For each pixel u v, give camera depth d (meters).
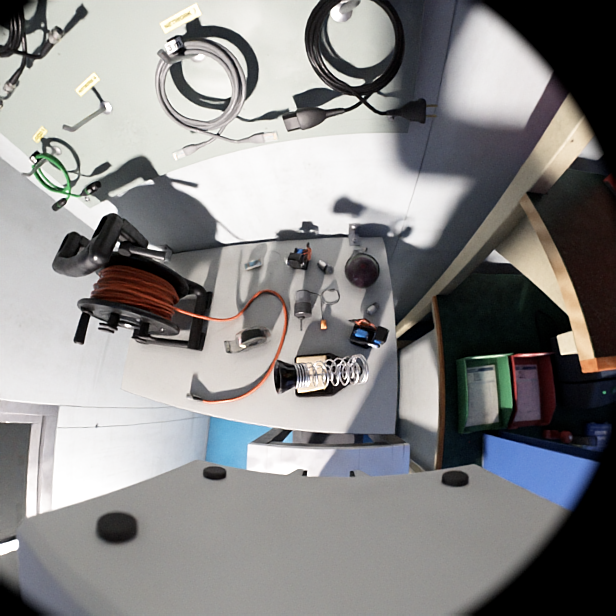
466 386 0.366
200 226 0.564
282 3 0.117
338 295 0.472
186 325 0.569
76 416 0.504
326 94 0.214
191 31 0.146
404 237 0.486
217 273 0.597
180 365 0.532
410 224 0.439
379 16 0.110
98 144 0.295
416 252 0.530
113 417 0.637
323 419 0.392
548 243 0.143
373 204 0.412
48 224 0.440
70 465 0.445
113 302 0.332
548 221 0.141
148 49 0.161
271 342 0.483
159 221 0.550
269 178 0.397
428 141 0.247
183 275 0.636
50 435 0.415
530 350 0.346
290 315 0.492
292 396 0.428
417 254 0.538
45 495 0.347
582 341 0.101
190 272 0.631
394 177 0.335
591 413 0.209
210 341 0.530
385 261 0.463
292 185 0.407
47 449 0.396
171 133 0.291
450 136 0.224
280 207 0.472
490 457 0.289
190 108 0.250
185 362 0.531
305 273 0.517
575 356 0.237
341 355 0.427
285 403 0.427
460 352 0.429
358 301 0.454
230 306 0.547
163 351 0.563
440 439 0.378
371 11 0.108
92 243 0.278
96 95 0.208
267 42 0.159
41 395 0.413
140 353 0.587
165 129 0.283
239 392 0.464
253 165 0.370
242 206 0.482
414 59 0.140
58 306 0.487
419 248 0.511
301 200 0.443
